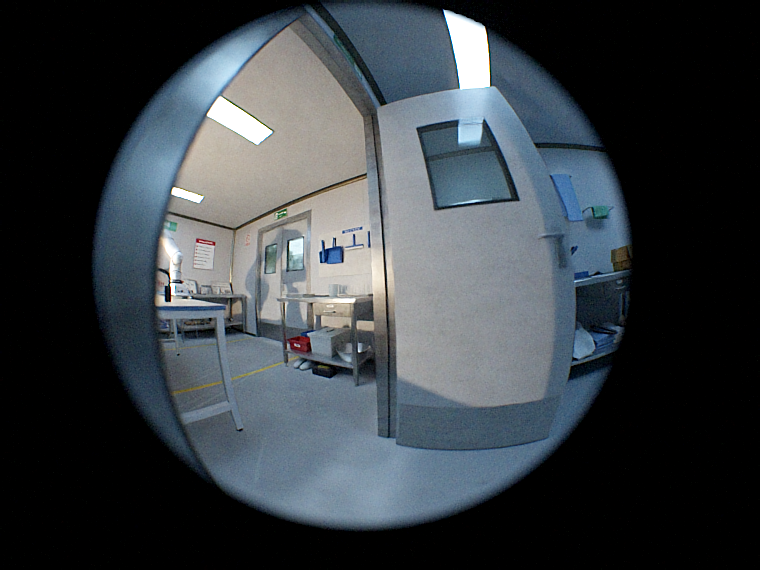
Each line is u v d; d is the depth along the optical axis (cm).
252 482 33.0
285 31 47.2
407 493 34.7
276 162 185.6
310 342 180.1
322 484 40.9
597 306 89.2
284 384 136.4
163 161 11.2
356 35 58.1
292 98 106.4
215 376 126.0
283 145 160.4
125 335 7.2
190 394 84.4
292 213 285.0
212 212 279.9
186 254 271.6
